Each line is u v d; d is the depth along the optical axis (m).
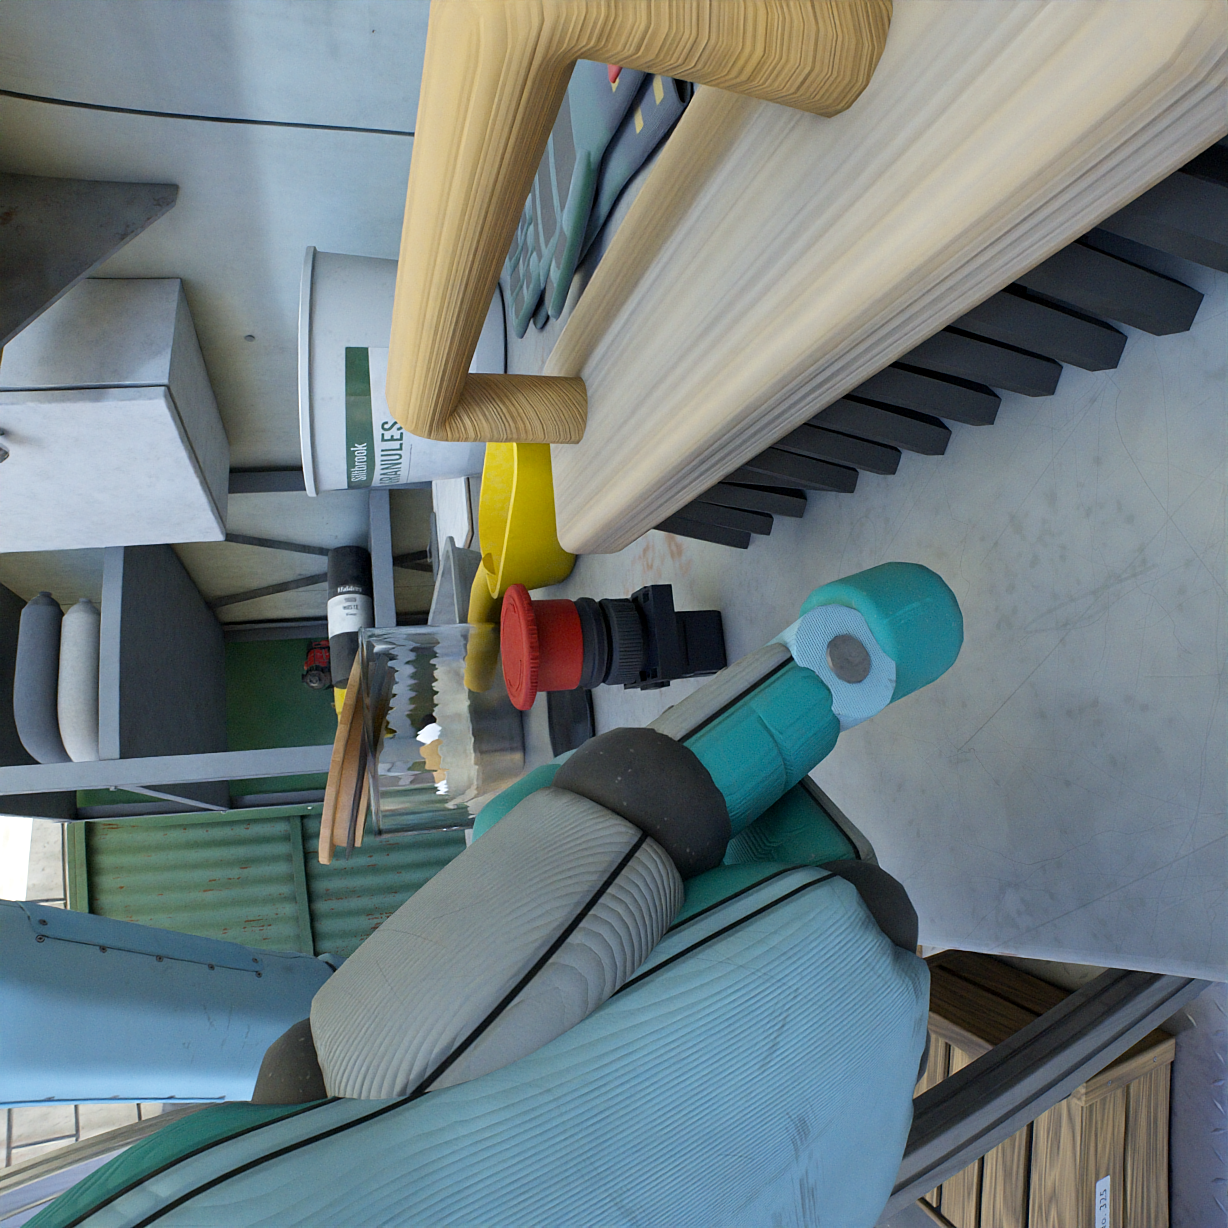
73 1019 0.301
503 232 0.102
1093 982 0.601
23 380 0.587
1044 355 0.109
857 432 0.144
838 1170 0.067
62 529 0.829
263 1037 0.383
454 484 0.839
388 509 1.106
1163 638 0.105
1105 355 0.106
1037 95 0.055
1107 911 0.115
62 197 0.518
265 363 0.827
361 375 0.518
